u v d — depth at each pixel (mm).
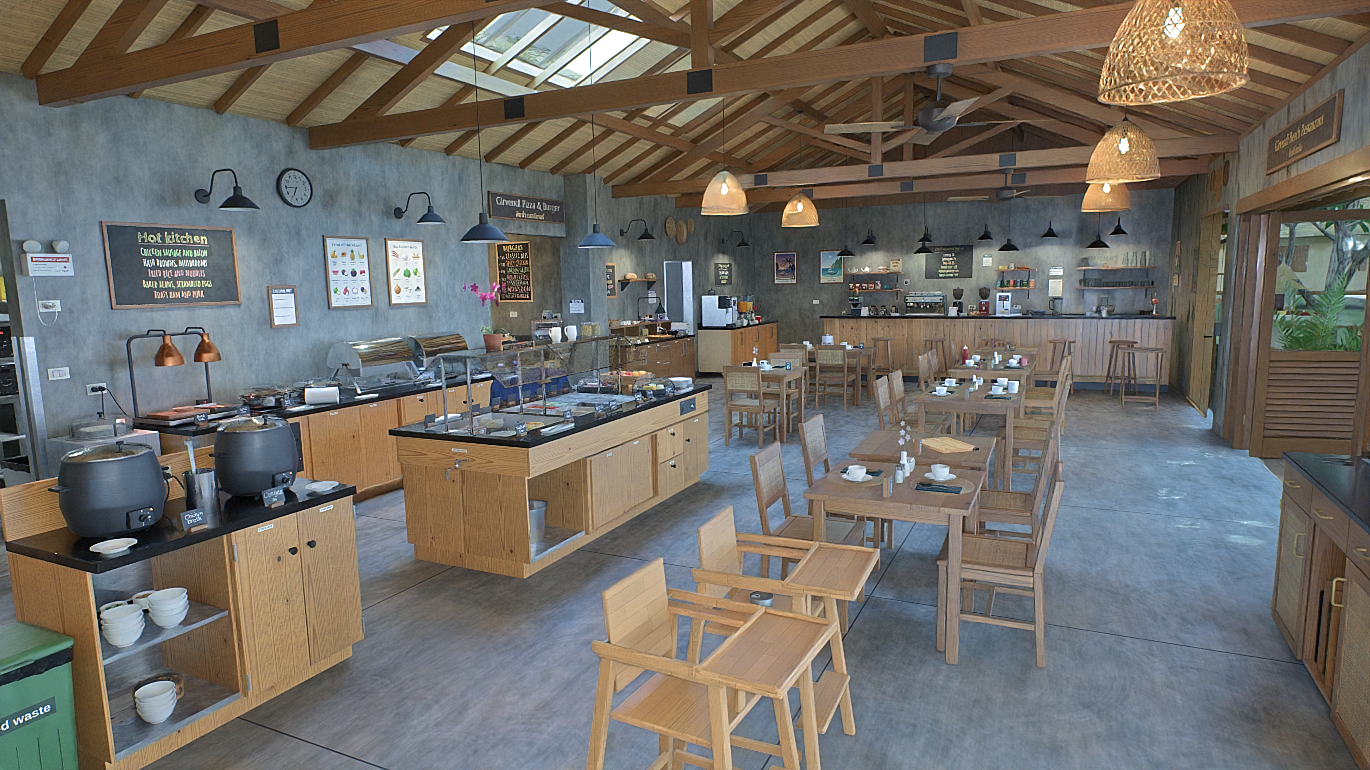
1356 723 2726
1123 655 3654
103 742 2817
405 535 5627
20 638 2706
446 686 3505
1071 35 4156
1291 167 6013
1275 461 7218
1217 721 3107
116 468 2896
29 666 2601
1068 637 3845
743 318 15480
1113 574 4627
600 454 5309
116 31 4548
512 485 4692
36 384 5033
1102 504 6010
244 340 6291
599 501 5333
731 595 3138
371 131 6416
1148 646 3736
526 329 10993
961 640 3838
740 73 4980
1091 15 4104
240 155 6193
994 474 6408
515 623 4137
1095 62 7629
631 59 8095
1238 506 5887
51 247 5075
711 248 14564
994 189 14341
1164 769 2816
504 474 4709
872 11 9023
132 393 5445
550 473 5295
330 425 6150
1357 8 3642
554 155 9504
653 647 2435
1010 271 14409
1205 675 3459
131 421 5557
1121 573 4639
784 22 8677
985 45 4343
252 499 3444
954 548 3519
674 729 2160
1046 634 3882
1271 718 3120
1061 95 8689
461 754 2997
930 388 7086
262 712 3323
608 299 11402
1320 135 5218
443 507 4966
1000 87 8984
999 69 9398
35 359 5022
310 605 3488
